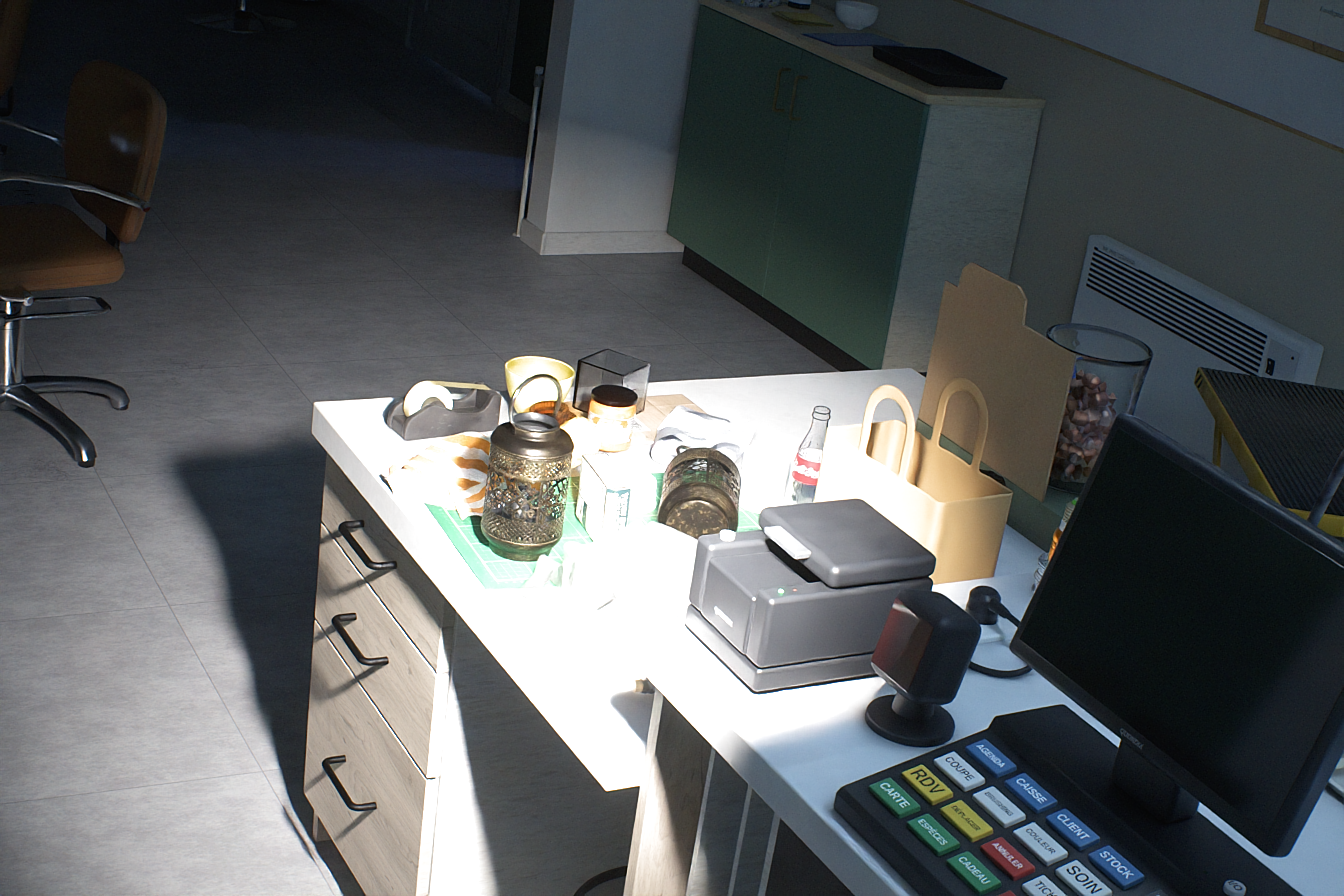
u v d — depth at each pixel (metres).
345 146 6.994
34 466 4.169
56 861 2.889
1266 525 1.520
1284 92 4.392
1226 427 3.635
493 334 5.360
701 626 1.933
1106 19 4.906
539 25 7.539
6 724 3.217
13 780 3.068
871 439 2.425
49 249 4.108
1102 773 1.670
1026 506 2.686
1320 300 4.344
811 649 1.866
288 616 3.726
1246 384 3.834
